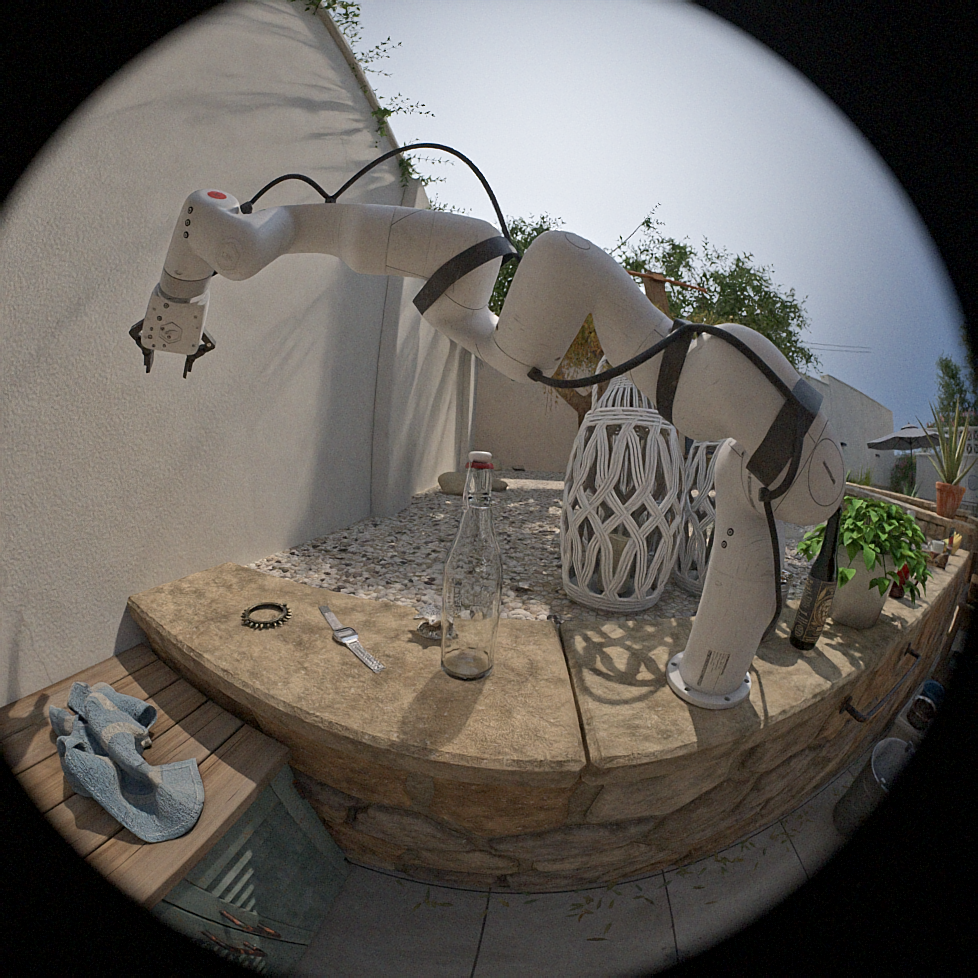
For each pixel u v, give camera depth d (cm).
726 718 17.0
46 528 15.1
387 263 25.9
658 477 63.2
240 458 62.2
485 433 524.7
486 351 31.9
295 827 19.2
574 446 61.5
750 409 14.7
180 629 28.5
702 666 22.6
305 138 46.7
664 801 17.8
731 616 21.0
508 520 139.7
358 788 24.8
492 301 240.4
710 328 15.6
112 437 28.6
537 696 27.8
